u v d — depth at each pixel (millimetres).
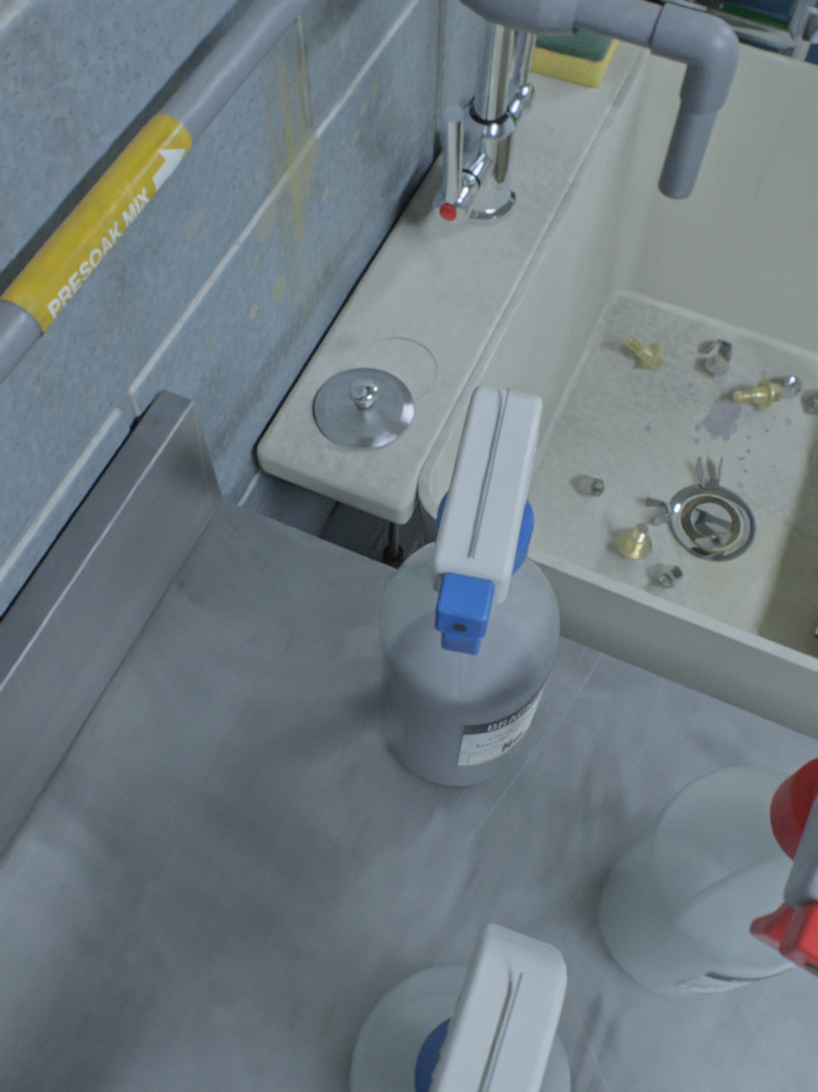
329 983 487
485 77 683
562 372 1033
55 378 444
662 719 551
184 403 526
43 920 500
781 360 1110
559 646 571
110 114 409
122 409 518
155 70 426
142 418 535
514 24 425
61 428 463
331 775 535
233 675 561
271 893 507
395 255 763
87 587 492
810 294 1053
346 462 675
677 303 1137
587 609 672
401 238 772
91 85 391
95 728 547
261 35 404
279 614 579
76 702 528
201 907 503
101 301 455
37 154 377
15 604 471
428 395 702
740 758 541
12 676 456
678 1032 477
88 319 450
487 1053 241
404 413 687
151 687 558
